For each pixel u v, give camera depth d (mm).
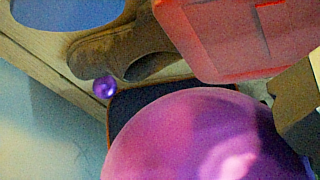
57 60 1193
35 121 1363
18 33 1068
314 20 624
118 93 1374
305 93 130
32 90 1373
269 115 140
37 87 1399
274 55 695
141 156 133
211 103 138
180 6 559
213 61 699
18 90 1312
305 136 130
